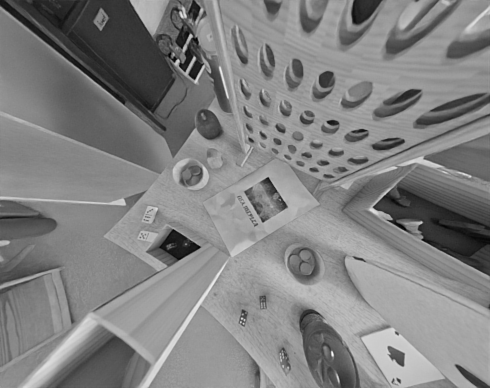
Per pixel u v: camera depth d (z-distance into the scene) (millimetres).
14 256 1127
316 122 151
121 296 127
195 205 327
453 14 84
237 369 934
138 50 1035
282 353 268
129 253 1083
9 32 631
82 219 1142
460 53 99
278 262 295
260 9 108
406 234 232
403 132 128
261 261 298
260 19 111
